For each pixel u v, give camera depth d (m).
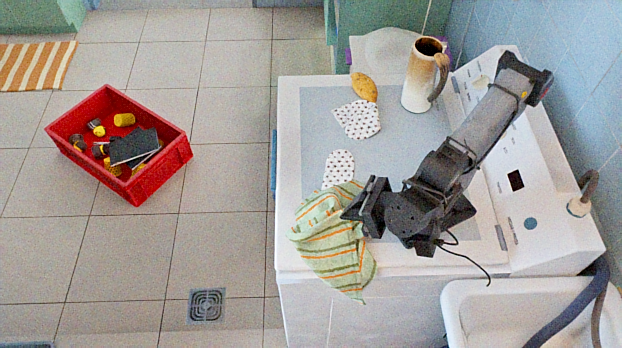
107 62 2.650
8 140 2.314
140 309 1.816
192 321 1.789
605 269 0.928
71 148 2.062
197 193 2.131
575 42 1.081
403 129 1.147
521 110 0.843
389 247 0.961
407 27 2.027
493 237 0.974
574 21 1.084
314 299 1.049
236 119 2.395
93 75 2.587
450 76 1.258
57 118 2.166
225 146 2.292
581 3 1.056
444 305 0.934
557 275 0.976
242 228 2.025
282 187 1.048
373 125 1.133
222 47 2.726
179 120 2.392
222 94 2.500
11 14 2.619
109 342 1.743
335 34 2.543
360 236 0.950
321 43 2.746
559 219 0.919
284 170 1.076
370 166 1.081
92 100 2.264
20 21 2.658
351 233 0.947
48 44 2.724
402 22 2.005
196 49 2.715
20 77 2.566
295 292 1.009
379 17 1.980
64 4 2.638
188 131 2.349
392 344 1.383
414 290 1.020
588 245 0.877
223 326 1.778
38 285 1.874
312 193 1.031
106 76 2.582
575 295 0.955
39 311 1.812
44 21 2.663
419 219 0.731
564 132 1.137
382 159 1.093
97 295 1.849
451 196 0.860
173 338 1.752
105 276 1.896
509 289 0.947
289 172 1.073
